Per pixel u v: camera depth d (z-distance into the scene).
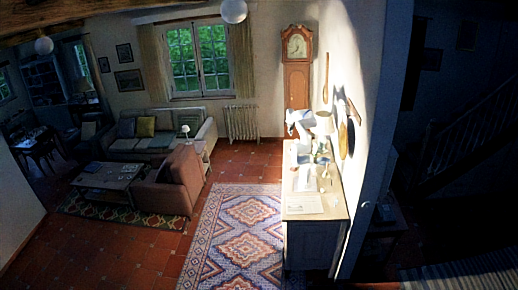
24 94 5.445
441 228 2.695
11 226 2.312
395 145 3.869
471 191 3.052
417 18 2.828
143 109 4.446
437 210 2.965
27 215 2.617
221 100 4.430
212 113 4.576
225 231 2.948
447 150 3.217
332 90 2.681
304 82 3.911
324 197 2.028
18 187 2.516
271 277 2.385
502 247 2.243
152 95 4.375
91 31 3.813
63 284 2.112
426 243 2.544
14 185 2.451
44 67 4.907
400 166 3.582
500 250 2.212
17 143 3.676
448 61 3.073
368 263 2.437
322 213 1.876
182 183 2.853
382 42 1.133
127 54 4.037
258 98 4.368
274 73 4.116
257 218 3.124
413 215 2.954
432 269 2.230
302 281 2.325
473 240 2.439
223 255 2.640
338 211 1.881
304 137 1.922
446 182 2.973
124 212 3.204
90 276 2.269
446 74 3.176
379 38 1.168
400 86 1.228
